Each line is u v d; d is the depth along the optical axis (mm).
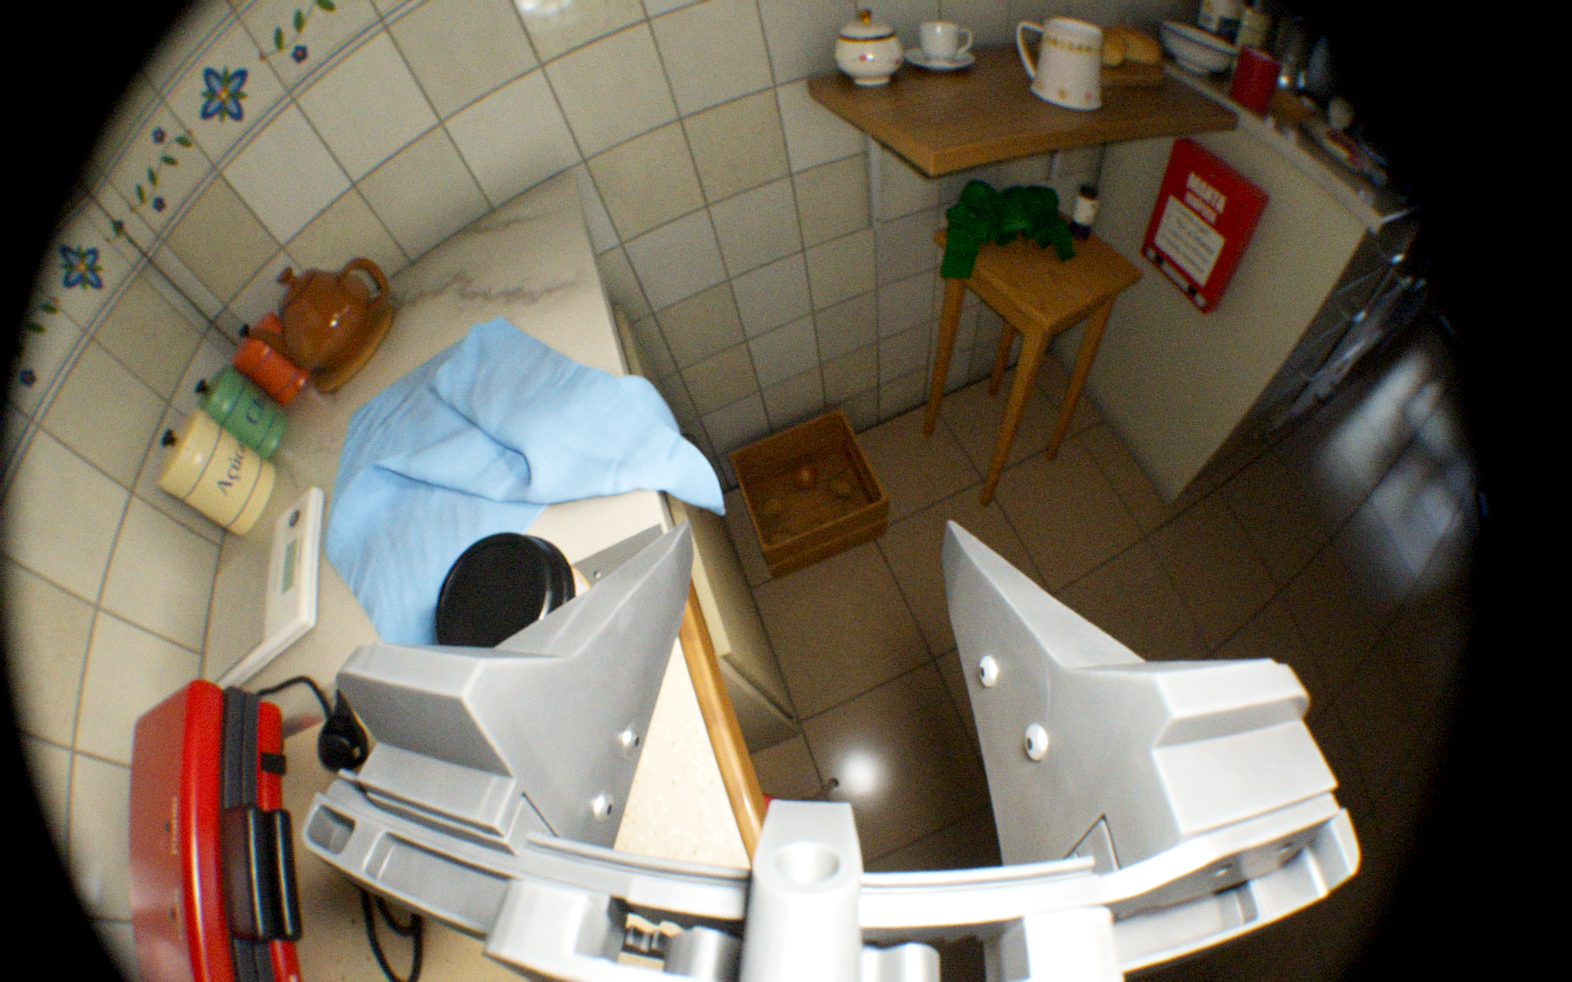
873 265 923
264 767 261
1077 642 71
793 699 1116
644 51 498
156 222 335
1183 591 972
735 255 818
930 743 1004
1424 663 605
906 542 1209
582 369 381
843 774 1021
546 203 561
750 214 761
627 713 97
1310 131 348
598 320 411
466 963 214
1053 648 71
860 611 1165
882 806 973
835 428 1260
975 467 1248
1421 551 711
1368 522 829
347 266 445
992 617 91
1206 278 651
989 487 1128
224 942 164
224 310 494
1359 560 807
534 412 348
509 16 401
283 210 448
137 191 286
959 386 1350
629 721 99
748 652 657
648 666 106
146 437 360
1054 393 1282
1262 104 389
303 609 339
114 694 253
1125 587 1021
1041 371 1322
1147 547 1042
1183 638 929
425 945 221
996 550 1145
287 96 341
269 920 183
